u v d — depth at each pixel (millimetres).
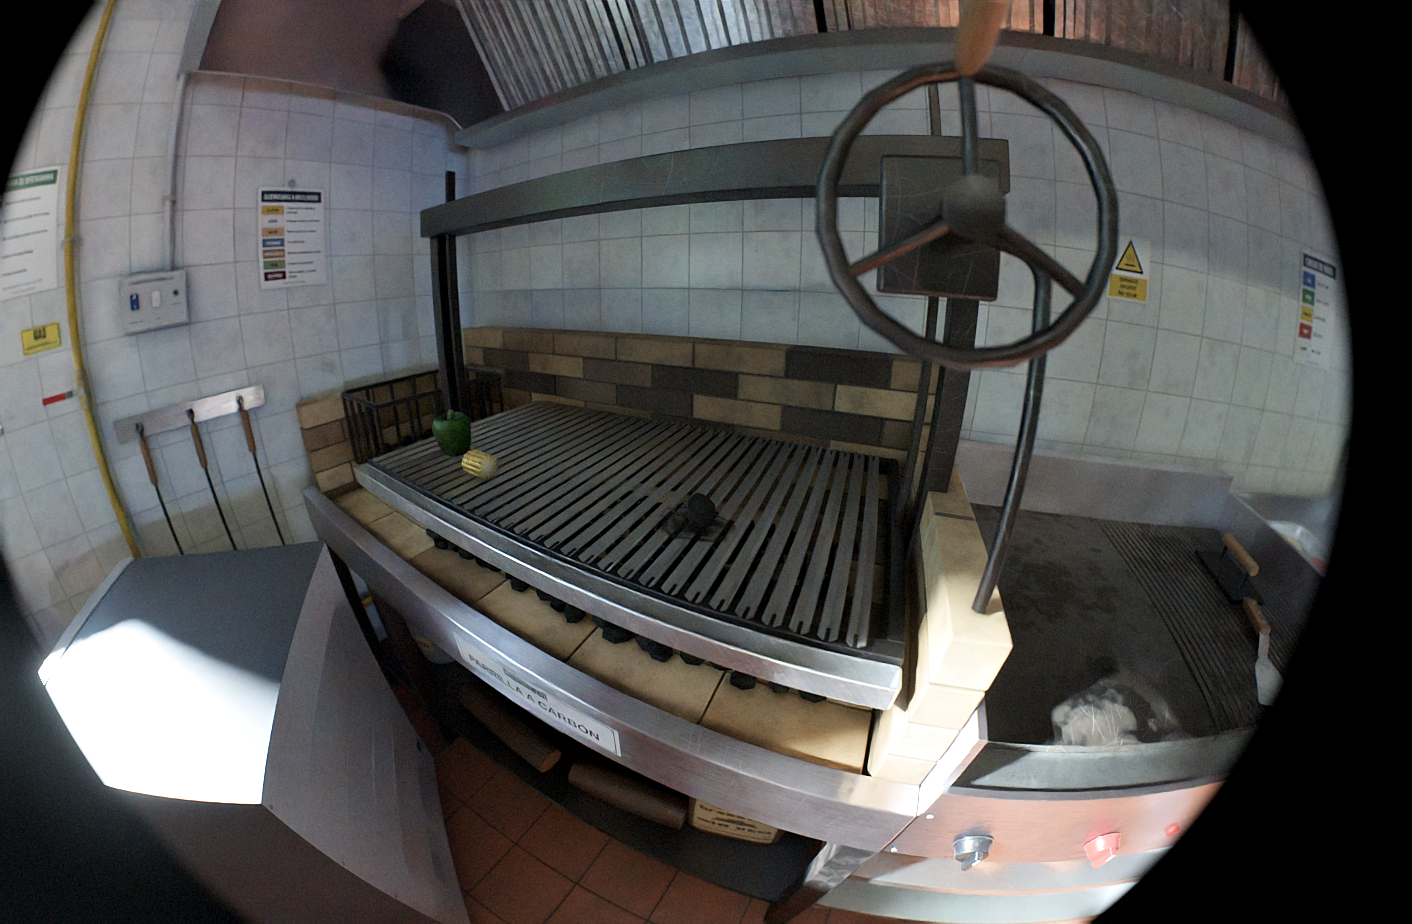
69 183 293
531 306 1405
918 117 757
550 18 856
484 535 605
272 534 926
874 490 690
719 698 507
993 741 297
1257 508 414
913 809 280
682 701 503
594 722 466
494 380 1400
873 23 645
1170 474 564
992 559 285
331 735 425
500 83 1058
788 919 450
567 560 528
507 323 1479
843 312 947
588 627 645
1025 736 287
